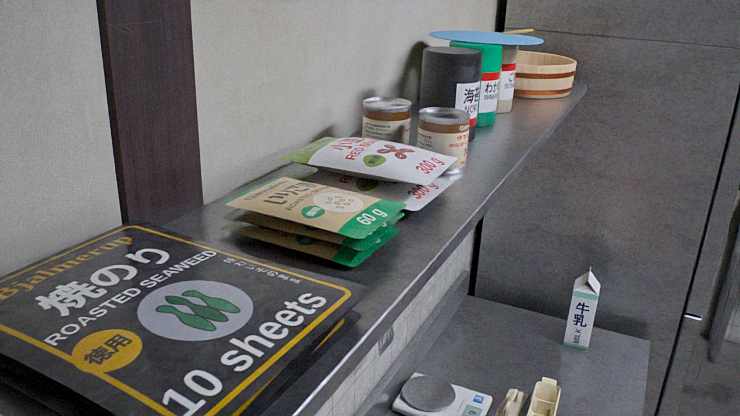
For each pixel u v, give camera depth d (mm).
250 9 760
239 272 504
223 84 741
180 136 683
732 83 1566
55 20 519
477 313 1938
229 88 753
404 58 1236
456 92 1002
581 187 1830
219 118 747
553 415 1470
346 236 610
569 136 1798
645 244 1800
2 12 475
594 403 1545
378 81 1144
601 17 1656
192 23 672
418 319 1662
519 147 1031
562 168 1837
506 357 1722
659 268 1804
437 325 1770
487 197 803
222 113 750
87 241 562
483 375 1643
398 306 554
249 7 757
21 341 407
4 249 517
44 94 524
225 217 653
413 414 1464
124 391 365
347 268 603
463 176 879
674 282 1797
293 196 649
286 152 901
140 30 600
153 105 636
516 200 1935
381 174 732
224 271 503
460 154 882
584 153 1794
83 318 429
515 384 1610
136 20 593
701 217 1706
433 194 763
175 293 464
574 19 1688
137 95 614
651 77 1649
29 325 422
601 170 1788
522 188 1913
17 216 523
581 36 1694
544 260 1958
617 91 1699
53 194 552
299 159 775
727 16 1523
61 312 436
